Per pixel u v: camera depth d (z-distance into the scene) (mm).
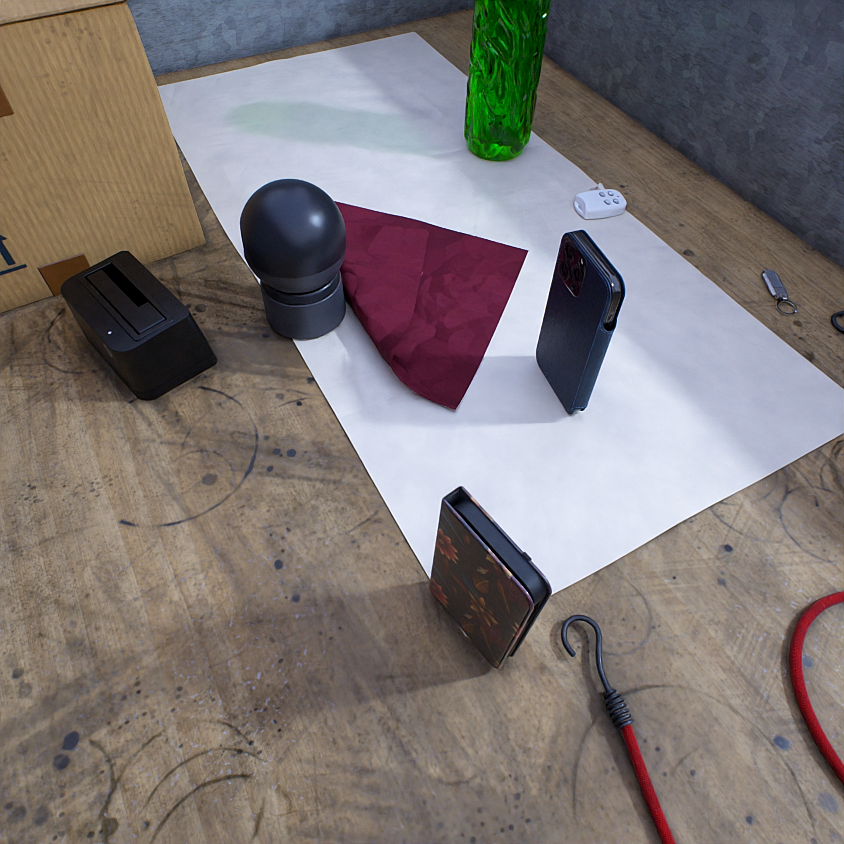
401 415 620
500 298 720
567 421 621
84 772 438
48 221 656
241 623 499
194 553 534
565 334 586
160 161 675
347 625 500
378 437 605
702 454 600
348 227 785
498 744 452
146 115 637
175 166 687
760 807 433
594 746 452
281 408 626
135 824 421
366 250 758
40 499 562
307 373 653
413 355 667
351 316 702
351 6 1084
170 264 749
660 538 549
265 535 544
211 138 909
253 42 1050
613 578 527
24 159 607
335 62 1050
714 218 819
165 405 625
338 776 438
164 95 977
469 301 716
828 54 695
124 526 547
